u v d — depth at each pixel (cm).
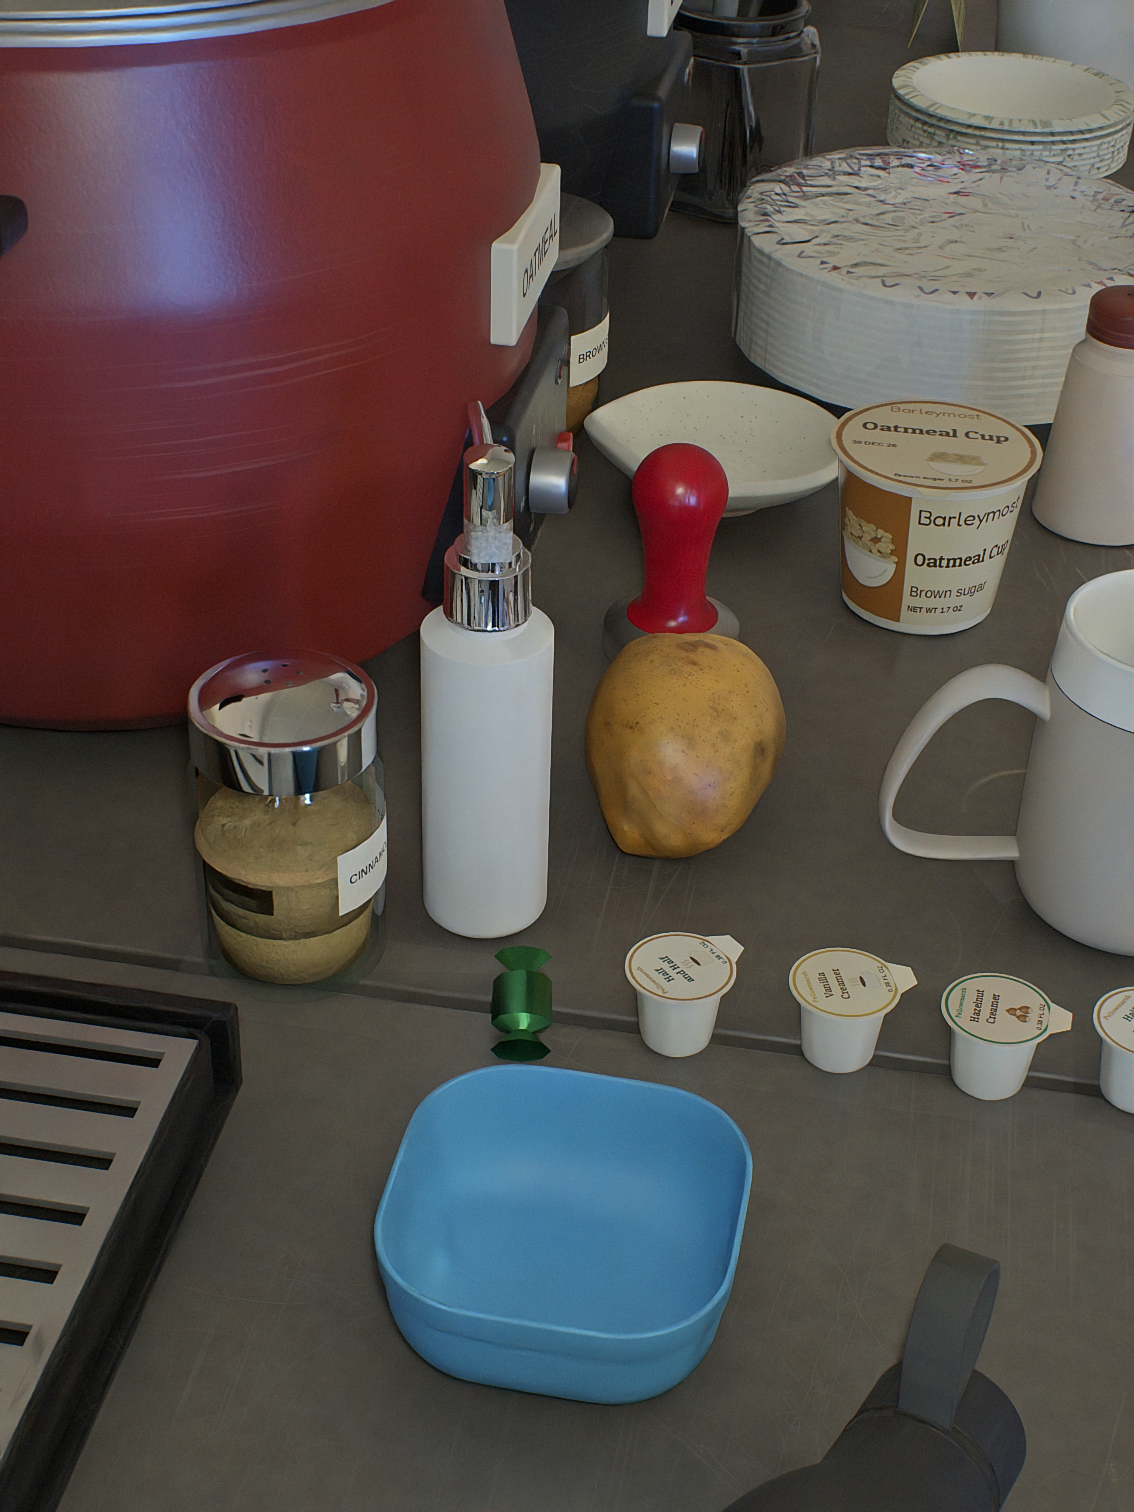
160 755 88.5
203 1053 68.8
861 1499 52.1
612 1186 68.2
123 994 70.5
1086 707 75.2
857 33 170.7
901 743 79.1
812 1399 63.1
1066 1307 66.2
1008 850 81.0
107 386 75.3
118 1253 62.5
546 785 77.4
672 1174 67.9
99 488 77.4
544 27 111.0
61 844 83.5
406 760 88.7
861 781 88.4
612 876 82.9
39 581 79.7
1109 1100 73.3
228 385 76.7
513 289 83.5
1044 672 95.4
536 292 87.7
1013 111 141.9
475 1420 62.2
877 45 168.3
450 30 79.2
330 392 78.8
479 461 70.9
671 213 138.4
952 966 79.1
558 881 82.5
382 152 77.0
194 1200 68.8
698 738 80.5
